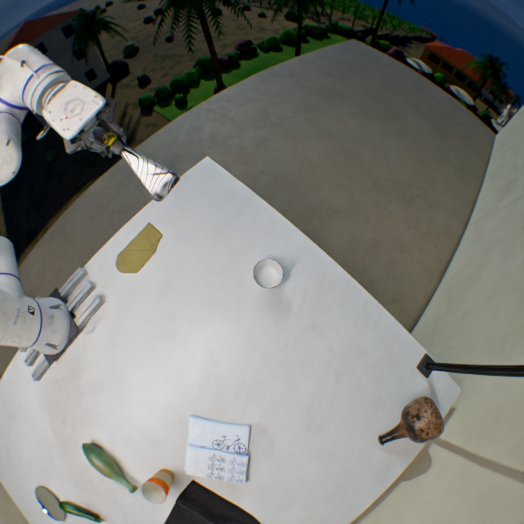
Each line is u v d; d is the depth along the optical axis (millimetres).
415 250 1625
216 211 789
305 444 590
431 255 1616
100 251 750
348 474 557
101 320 684
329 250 1616
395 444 579
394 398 623
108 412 602
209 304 704
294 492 544
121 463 554
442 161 1905
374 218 1692
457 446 507
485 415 497
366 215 1697
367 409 616
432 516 355
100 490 512
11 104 226
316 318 694
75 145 319
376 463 564
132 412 607
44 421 569
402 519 426
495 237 1132
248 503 532
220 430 592
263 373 650
